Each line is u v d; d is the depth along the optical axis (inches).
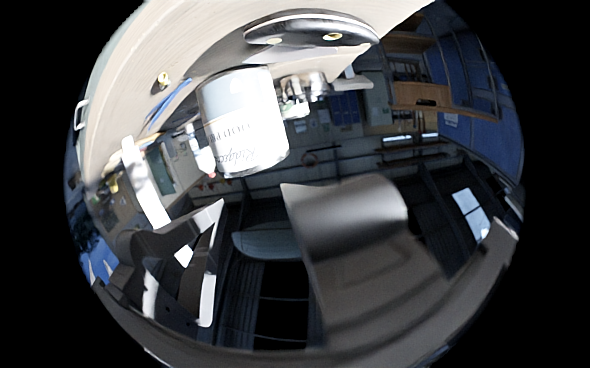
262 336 104.35
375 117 185.11
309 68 9.68
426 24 20.83
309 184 271.42
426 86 23.94
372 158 239.88
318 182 268.28
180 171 186.49
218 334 102.23
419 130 116.28
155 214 8.09
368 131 213.87
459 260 96.46
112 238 95.79
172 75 3.38
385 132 210.33
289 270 179.19
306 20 2.16
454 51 21.44
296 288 157.99
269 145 7.50
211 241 2.90
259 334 110.20
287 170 257.83
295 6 1.99
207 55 3.38
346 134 220.31
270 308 140.35
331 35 2.89
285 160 257.12
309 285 158.02
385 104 174.85
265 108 6.99
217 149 7.17
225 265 181.57
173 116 9.78
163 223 8.62
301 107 16.01
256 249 144.07
